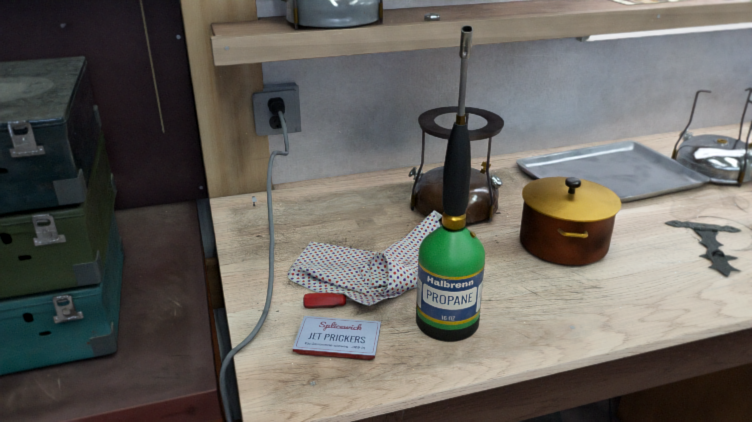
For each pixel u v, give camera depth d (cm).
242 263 112.6
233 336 94.8
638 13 127.3
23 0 118.7
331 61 132.4
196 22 118.4
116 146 136.3
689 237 120.0
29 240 87.1
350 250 115.8
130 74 130.4
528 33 122.1
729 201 133.1
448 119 147.1
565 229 107.5
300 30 110.4
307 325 95.0
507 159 153.0
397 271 103.1
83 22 123.4
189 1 116.3
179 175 143.5
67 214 86.7
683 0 137.1
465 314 91.4
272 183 138.7
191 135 140.1
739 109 172.6
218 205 132.3
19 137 79.8
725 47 161.3
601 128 161.6
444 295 89.5
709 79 164.6
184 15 117.2
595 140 162.8
